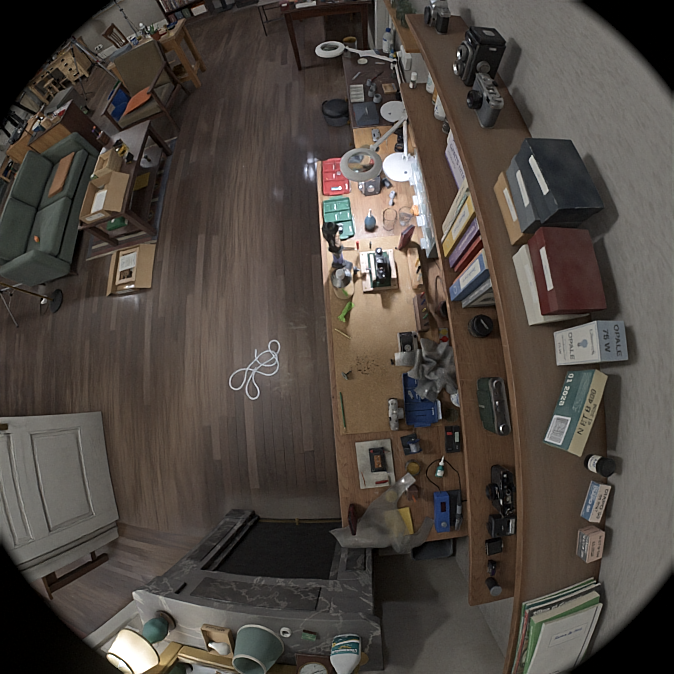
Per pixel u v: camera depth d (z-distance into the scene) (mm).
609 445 410
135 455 1971
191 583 990
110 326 2184
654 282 305
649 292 317
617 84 261
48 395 2134
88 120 2229
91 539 1560
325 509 1813
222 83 2625
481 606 964
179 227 2288
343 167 934
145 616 798
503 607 759
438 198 845
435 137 888
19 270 1813
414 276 1178
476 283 633
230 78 2630
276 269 2138
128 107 2103
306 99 2448
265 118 2440
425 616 1002
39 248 1942
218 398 2001
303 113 2412
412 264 1188
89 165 2299
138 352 2117
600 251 414
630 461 353
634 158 289
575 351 397
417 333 1156
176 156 2457
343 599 916
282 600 926
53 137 1983
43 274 2019
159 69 2026
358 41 2600
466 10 596
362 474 1106
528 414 440
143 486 1923
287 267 2133
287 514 1824
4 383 2225
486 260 543
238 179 2324
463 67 529
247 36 2812
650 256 305
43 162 1999
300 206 2219
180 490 1901
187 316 2132
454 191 845
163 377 2064
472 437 719
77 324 2227
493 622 815
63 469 1519
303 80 2511
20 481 1127
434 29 629
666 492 263
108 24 2654
